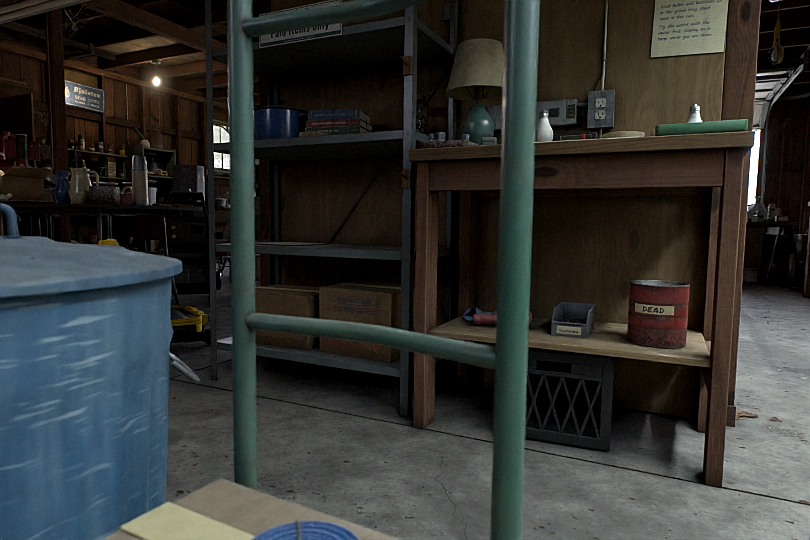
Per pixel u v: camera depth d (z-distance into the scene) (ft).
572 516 3.977
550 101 6.233
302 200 8.036
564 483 4.483
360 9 1.589
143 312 1.854
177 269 2.045
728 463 4.903
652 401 6.098
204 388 6.890
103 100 23.104
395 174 7.324
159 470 2.079
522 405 1.340
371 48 6.446
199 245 14.118
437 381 7.318
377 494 4.262
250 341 1.862
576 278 6.370
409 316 5.883
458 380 6.804
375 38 6.094
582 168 4.745
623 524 3.879
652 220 5.967
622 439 5.422
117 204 10.063
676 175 4.425
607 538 3.703
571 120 6.144
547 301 6.540
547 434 5.281
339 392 6.799
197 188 15.845
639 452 5.116
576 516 3.978
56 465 1.597
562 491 4.348
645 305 4.936
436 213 5.628
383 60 6.917
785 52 20.580
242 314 1.841
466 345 1.430
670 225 5.891
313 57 6.829
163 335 2.019
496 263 6.788
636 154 4.546
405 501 4.160
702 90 5.668
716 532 3.793
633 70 5.944
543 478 4.567
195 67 23.256
